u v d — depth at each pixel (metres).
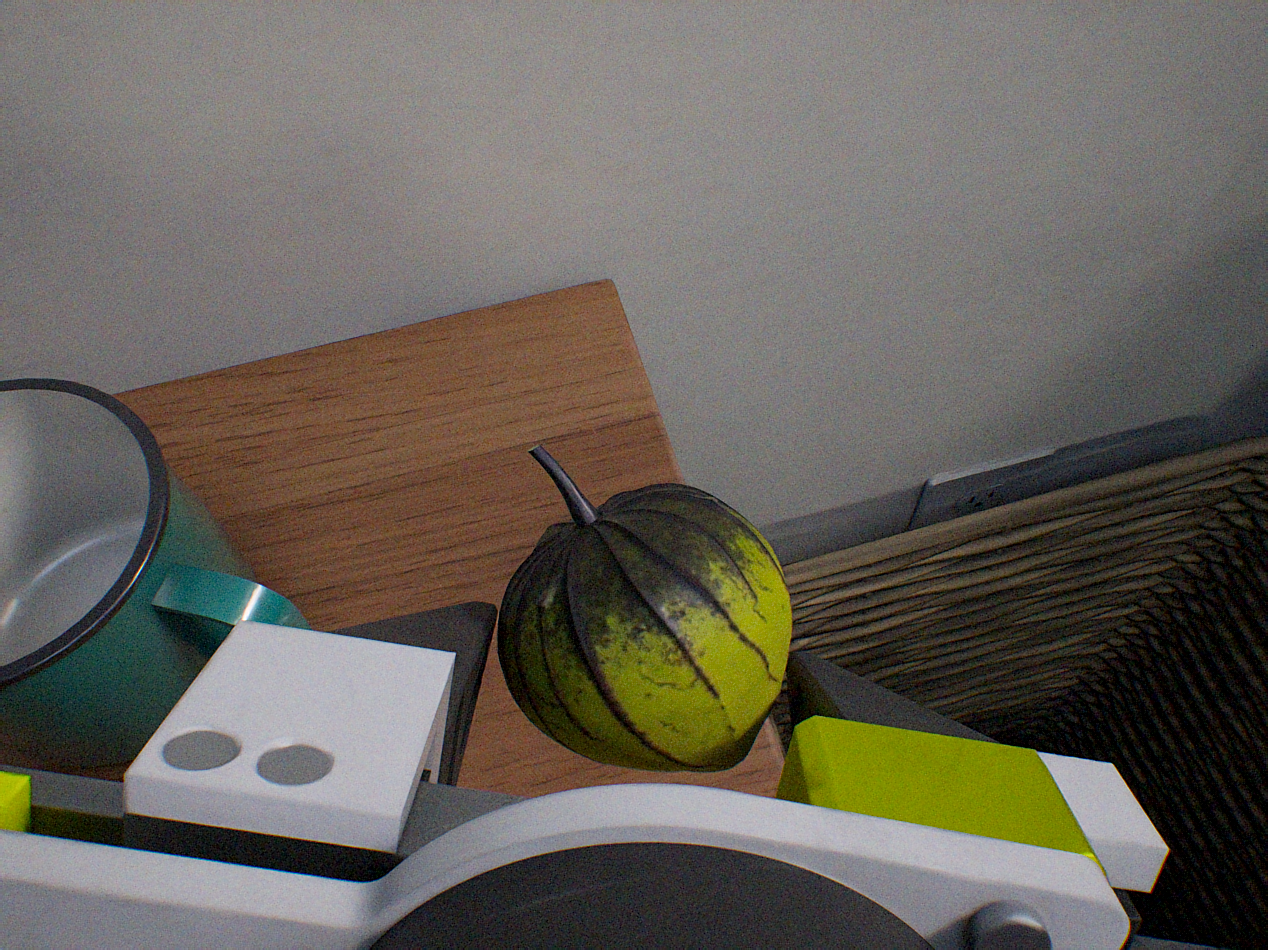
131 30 0.294
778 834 0.081
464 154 0.361
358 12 0.307
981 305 0.522
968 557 0.658
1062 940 0.083
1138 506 0.656
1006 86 0.398
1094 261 0.514
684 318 0.470
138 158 0.330
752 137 0.388
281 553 0.355
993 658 0.799
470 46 0.326
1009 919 0.079
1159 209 0.491
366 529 0.358
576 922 0.073
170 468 0.297
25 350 0.386
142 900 0.083
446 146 0.356
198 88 0.315
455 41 0.323
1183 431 0.717
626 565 0.153
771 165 0.402
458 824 0.097
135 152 0.328
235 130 0.330
